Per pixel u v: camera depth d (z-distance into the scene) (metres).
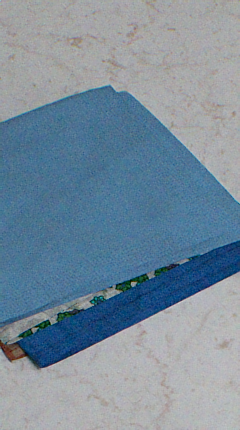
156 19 0.596
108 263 0.497
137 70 0.575
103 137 0.531
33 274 0.494
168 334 0.500
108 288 0.499
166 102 0.564
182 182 0.520
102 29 0.591
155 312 0.502
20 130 0.532
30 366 0.491
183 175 0.522
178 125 0.557
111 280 0.497
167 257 0.503
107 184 0.518
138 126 0.536
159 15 0.598
